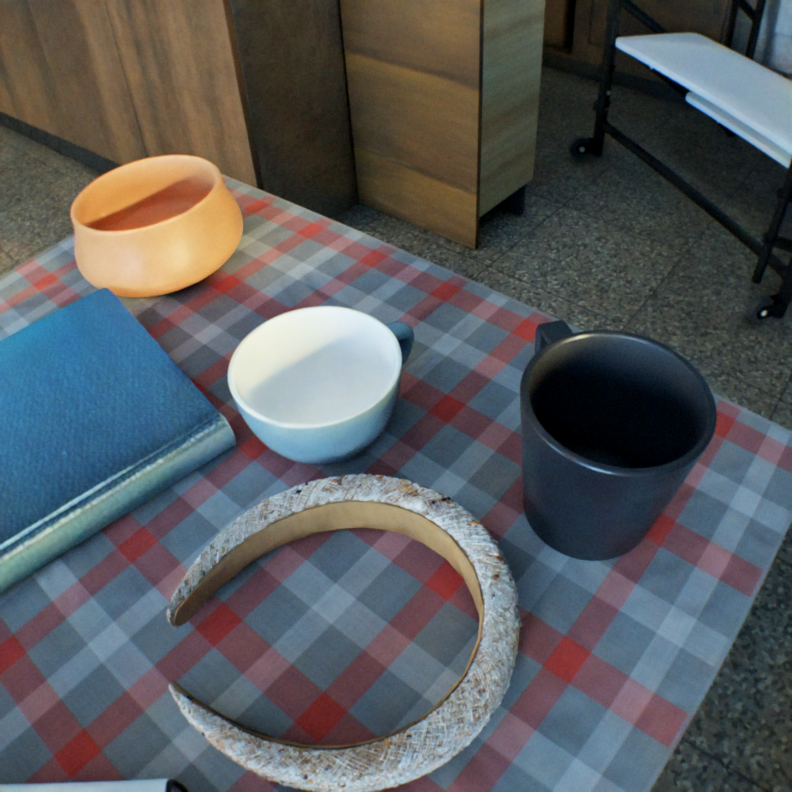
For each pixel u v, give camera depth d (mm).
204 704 290
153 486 363
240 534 322
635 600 316
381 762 239
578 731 273
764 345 1505
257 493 375
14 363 424
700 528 341
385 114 1729
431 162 1727
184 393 395
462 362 441
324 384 416
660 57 1740
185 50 1537
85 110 2101
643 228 1870
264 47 1490
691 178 2074
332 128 1793
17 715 284
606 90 1948
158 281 480
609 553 323
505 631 272
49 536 332
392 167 1834
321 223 570
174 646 311
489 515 357
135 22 1604
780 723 907
